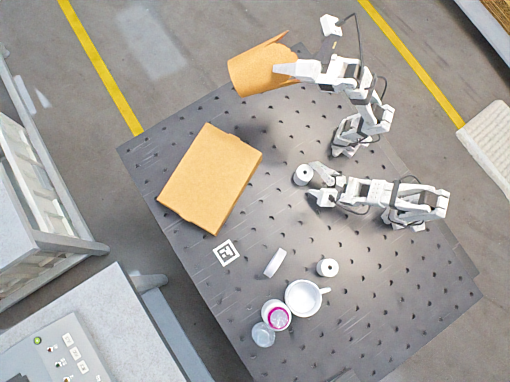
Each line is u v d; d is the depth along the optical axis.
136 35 1.907
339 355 0.900
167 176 0.981
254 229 0.972
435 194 0.738
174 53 1.892
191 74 1.869
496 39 1.781
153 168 0.985
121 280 0.970
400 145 1.831
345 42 1.947
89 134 1.779
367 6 2.004
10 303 1.433
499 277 1.706
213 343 1.596
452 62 1.951
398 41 1.963
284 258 0.947
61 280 1.625
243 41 1.922
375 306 0.929
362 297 0.933
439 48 1.967
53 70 1.847
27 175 1.433
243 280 0.931
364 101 0.700
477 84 1.929
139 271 1.649
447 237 0.979
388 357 0.903
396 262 0.956
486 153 1.802
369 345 0.908
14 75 1.833
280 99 1.042
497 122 1.842
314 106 1.042
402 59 1.940
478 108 1.897
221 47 1.910
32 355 0.831
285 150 1.010
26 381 0.812
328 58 0.697
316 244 0.958
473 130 1.826
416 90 1.903
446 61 1.950
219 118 1.023
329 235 0.965
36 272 1.572
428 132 1.854
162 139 1.003
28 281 1.587
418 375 1.596
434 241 0.972
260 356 0.893
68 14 1.922
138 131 1.792
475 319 1.659
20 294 1.443
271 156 1.005
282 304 0.838
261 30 1.941
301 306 0.895
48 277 1.464
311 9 1.984
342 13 1.987
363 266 0.951
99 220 1.691
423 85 1.911
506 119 1.848
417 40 1.971
